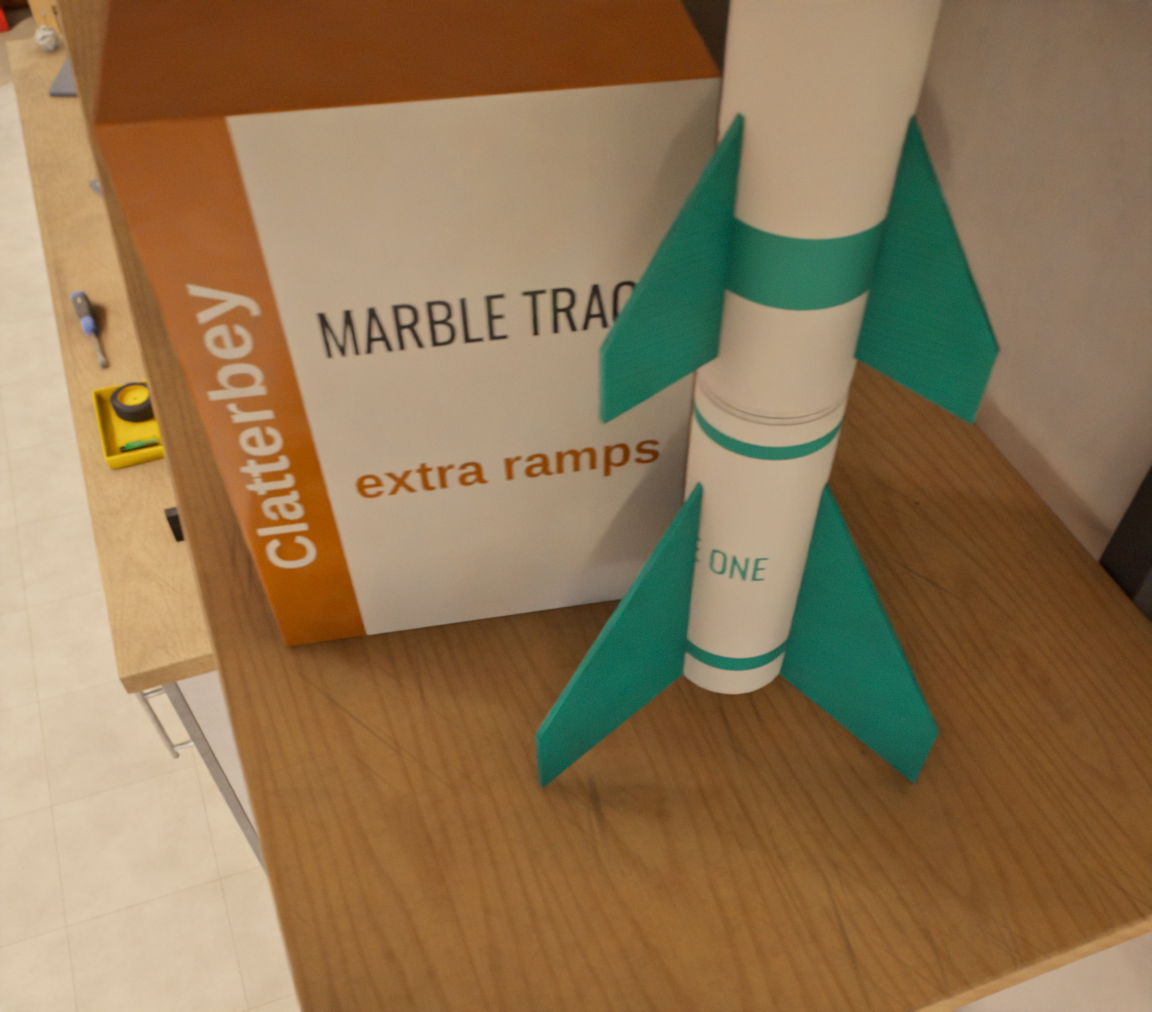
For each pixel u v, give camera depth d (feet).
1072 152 1.453
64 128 6.995
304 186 0.929
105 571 4.832
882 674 1.186
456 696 1.366
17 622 8.486
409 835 1.252
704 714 1.359
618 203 1.000
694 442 1.010
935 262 0.816
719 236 0.811
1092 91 1.392
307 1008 1.133
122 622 4.667
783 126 0.731
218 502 1.553
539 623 1.437
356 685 1.373
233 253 0.964
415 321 1.056
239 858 7.356
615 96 0.922
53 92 7.203
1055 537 1.548
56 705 8.043
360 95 0.892
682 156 0.976
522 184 0.967
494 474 1.236
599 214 1.005
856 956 1.179
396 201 0.956
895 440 1.659
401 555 1.310
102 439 5.217
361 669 1.387
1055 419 1.640
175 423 1.647
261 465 1.159
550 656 1.406
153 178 0.899
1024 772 1.319
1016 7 1.469
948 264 0.812
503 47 0.945
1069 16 1.391
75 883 7.224
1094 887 1.233
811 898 1.217
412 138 0.915
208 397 1.078
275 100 0.884
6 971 6.866
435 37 0.953
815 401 0.916
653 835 1.259
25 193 11.947
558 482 1.266
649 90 0.923
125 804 7.576
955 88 1.627
